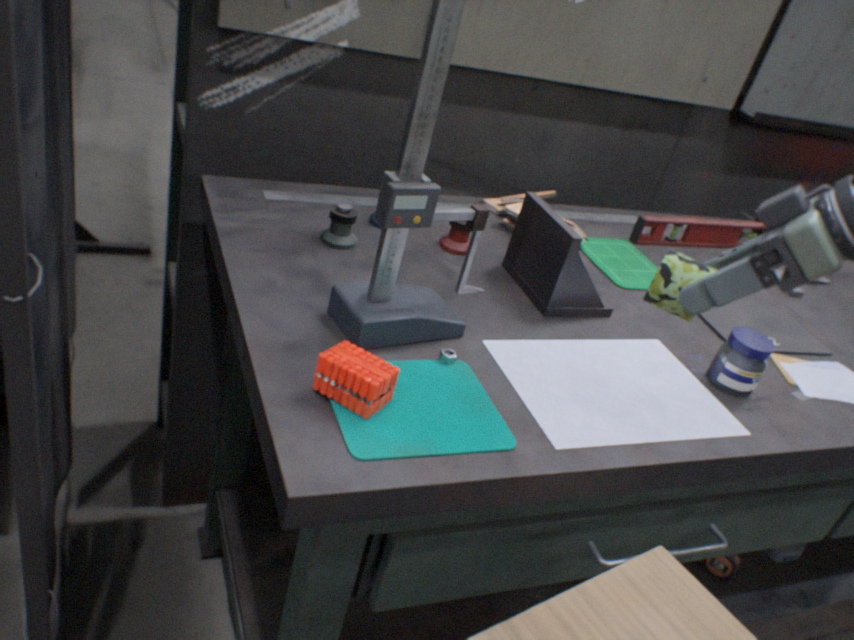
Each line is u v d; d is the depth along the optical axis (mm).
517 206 1316
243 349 877
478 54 1267
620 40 1342
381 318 893
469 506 779
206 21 1137
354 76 1264
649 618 761
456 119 1375
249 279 977
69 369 1461
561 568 1022
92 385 1985
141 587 1524
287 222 1142
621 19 1318
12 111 588
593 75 1366
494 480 767
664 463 857
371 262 1097
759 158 1684
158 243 2679
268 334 884
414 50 1226
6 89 578
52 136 1163
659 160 1592
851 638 1869
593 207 1527
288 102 1253
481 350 966
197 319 1442
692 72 1434
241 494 1512
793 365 1132
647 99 1490
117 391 1989
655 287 704
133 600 1495
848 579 1718
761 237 641
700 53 1415
